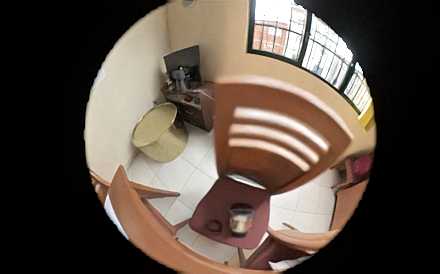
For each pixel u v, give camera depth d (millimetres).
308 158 202
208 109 1021
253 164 358
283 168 294
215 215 346
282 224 544
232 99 179
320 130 152
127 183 176
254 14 259
